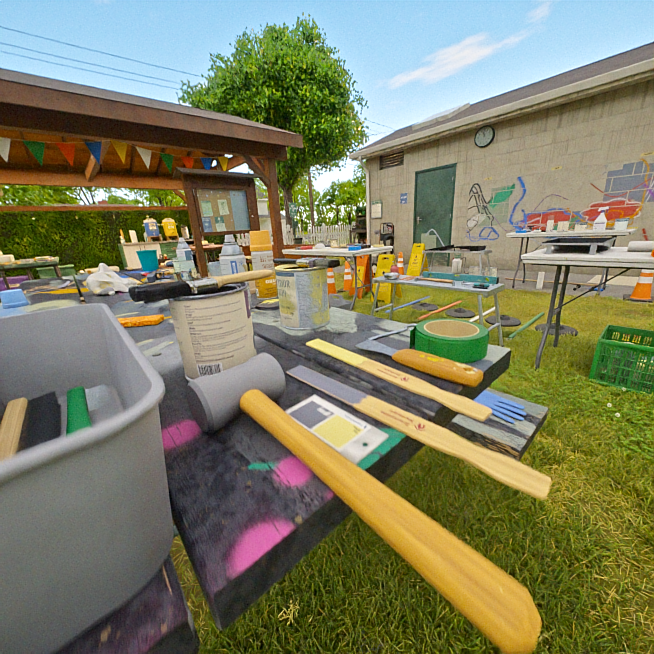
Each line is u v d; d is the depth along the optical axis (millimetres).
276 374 329
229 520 209
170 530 187
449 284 2211
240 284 451
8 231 5963
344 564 855
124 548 153
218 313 379
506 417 764
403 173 6703
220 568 179
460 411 309
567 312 2918
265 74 8297
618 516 961
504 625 141
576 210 4656
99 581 149
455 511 979
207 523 208
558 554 828
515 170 5119
